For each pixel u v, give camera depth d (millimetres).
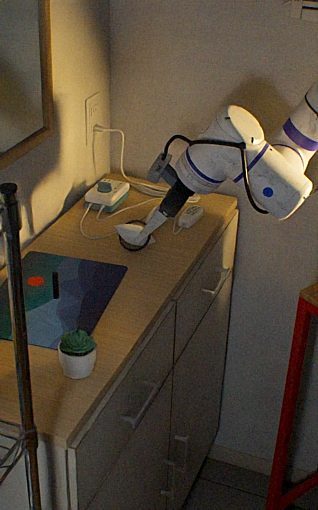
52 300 1472
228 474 2340
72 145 1789
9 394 1233
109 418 1291
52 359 1316
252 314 2084
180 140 1915
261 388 2195
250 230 1961
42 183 1687
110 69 1896
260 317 2078
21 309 917
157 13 1778
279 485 1998
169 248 1666
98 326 1406
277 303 2035
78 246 1663
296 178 1418
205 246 1698
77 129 1796
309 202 1859
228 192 1933
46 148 1669
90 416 1225
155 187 1920
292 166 1435
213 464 2376
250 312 2083
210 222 1778
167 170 1520
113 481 1390
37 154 1636
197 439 2033
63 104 1699
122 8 1805
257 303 2060
